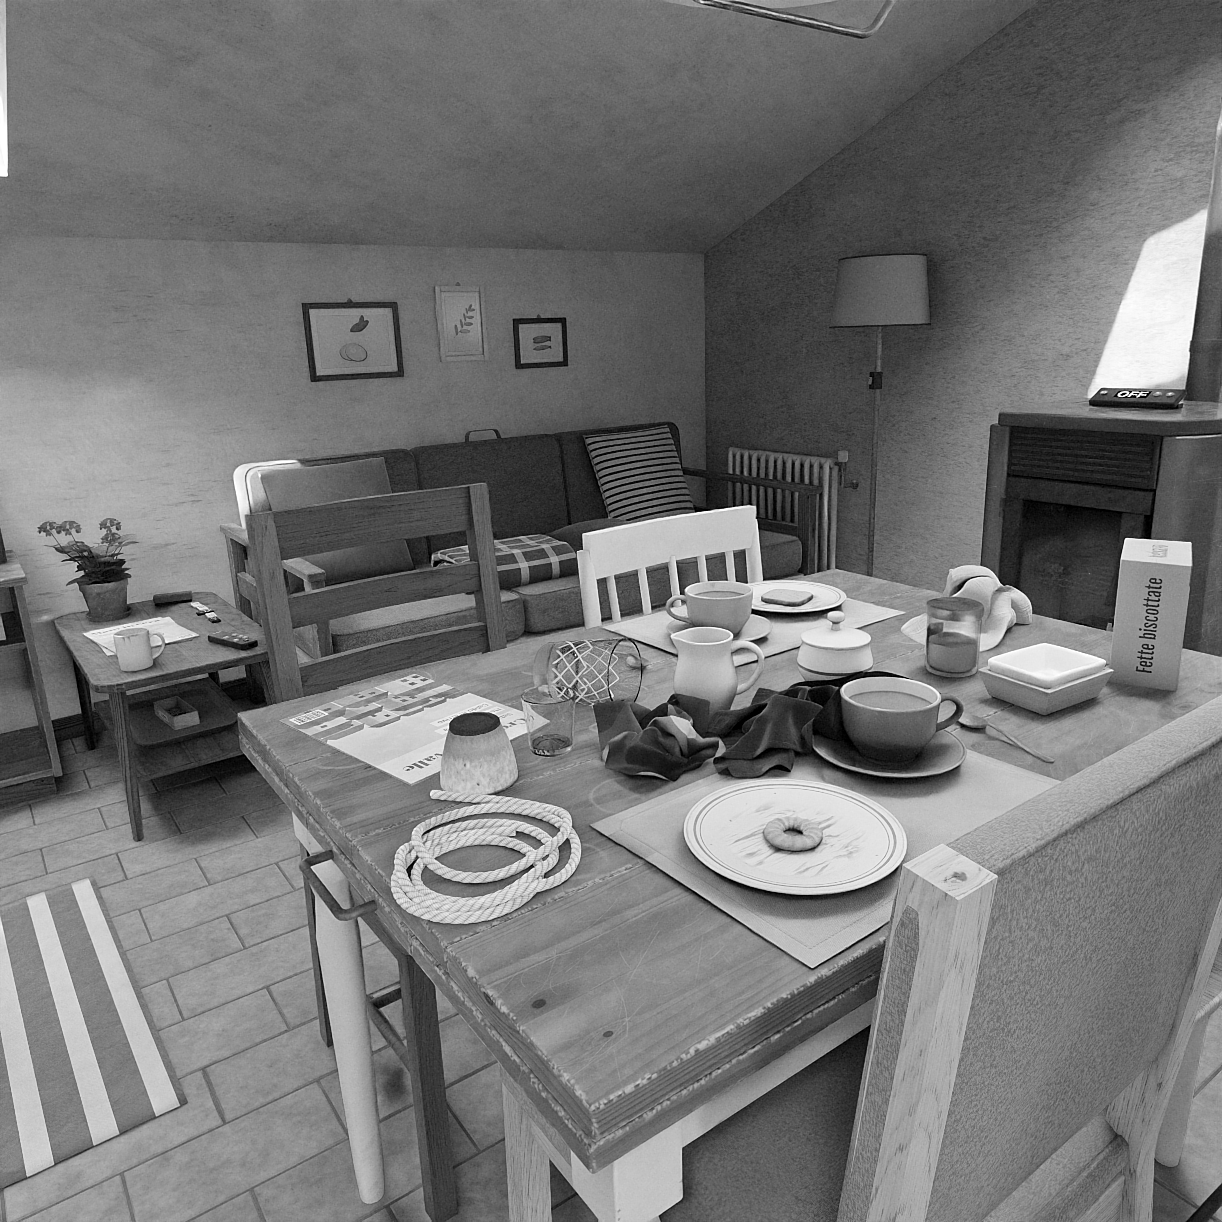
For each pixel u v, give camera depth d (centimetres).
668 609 136.7
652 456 376.1
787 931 71.4
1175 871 66.3
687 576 323.5
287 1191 138.4
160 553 308.8
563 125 282.2
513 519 357.8
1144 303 269.8
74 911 208.6
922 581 350.6
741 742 101.2
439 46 232.7
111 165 247.9
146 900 212.9
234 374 310.9
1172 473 197.4
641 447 375.1
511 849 84.8
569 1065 59.4
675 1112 60.6
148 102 227.0
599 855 83.3
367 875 84.9
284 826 243.5
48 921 205.3
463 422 362.3
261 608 146.4
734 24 253.2
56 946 196.5
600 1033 62.1
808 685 116.4
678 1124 67.1
